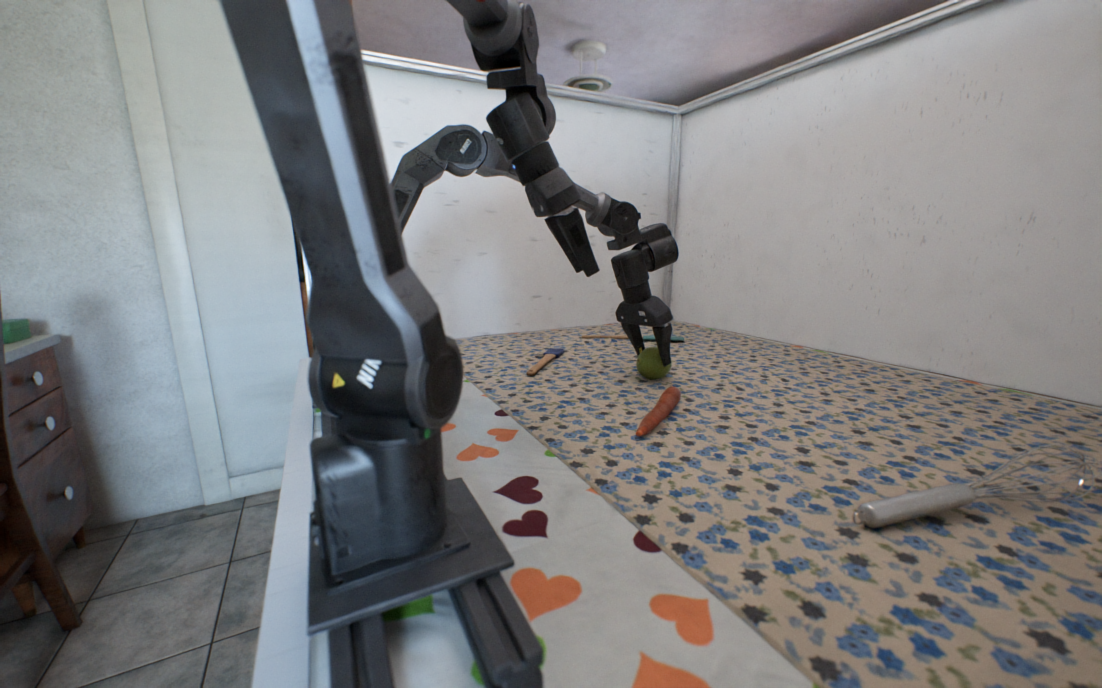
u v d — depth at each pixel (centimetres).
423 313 26.8
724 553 36.2
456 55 319.3
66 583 136.5
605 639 28.4
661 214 145.7
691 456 53.0
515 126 47.6
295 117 21.2
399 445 28.6
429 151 61.0
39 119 137.0
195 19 149.4
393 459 28.5
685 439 57.6
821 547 36.9
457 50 311.1
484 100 113.4
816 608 30.7
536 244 127.6
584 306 139.5
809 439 57.5
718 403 70.8
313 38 19.7
